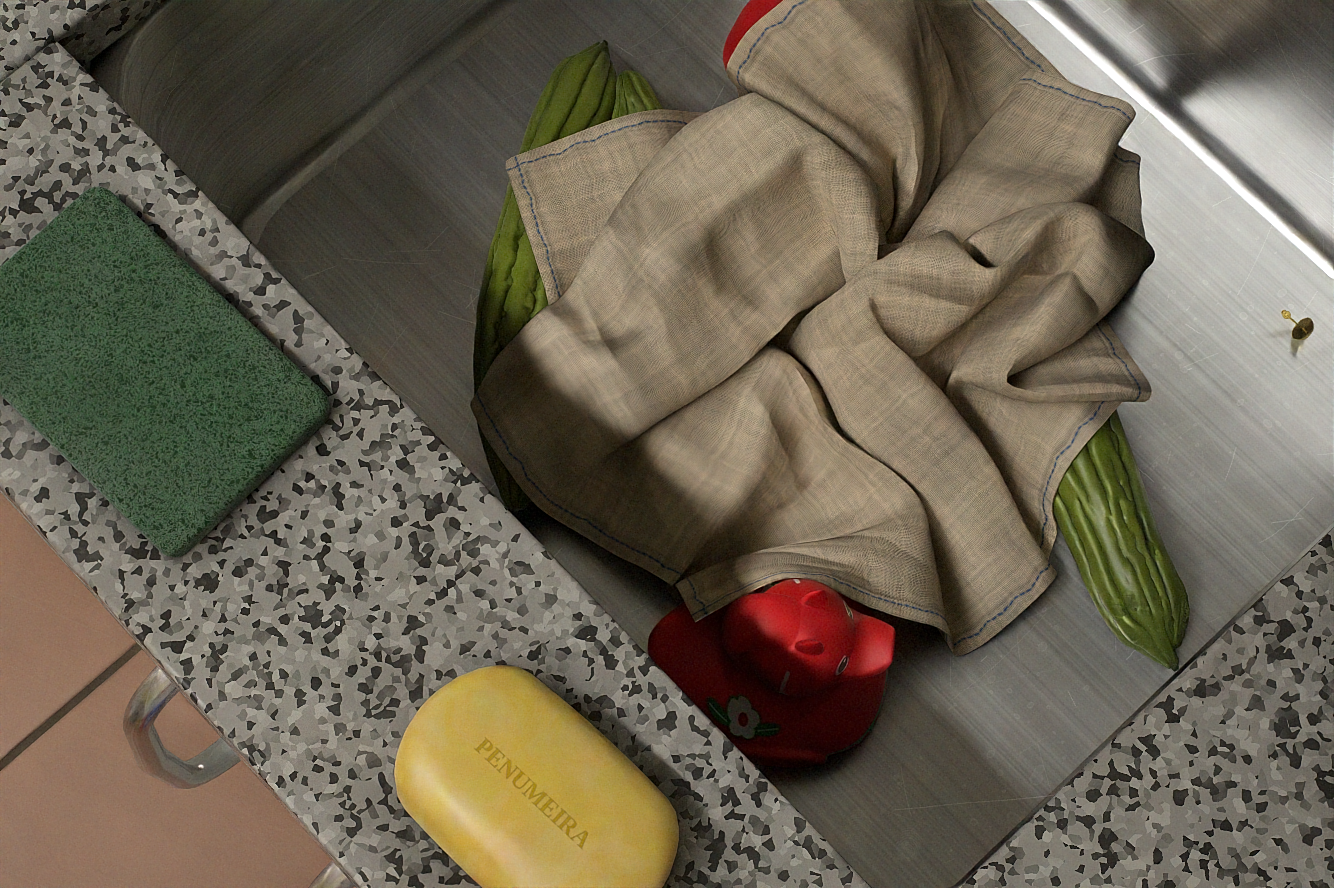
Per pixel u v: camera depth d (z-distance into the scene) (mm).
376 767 829
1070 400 1003
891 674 1030
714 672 989
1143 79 1101
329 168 1101
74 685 1767
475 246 1089
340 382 869
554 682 837
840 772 1018
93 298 870
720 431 1026
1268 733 828
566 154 1060
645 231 1024
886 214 1056
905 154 1061
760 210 1031
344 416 866
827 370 1033
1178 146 1097
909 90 1042
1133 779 824
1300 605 841
